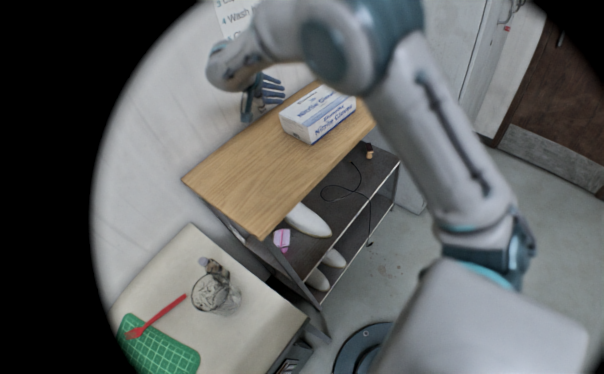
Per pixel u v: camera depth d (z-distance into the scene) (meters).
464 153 0.200
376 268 1.411
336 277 1.281
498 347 0.182
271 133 0.716
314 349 1.181
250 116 0.455
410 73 0.174
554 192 1.721
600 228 1.547
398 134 0.215
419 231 1.544
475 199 0.225
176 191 0.634
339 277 1.287
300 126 0.643
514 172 1.825
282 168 0.636
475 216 0.231
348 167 1.191
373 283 1.364
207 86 0.570
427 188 0.247
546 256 1.441
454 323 0.194
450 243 0.263
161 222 0.632
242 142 0.696
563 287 1.329
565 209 1.636
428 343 0.186
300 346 0.918
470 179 0.215
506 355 0.179
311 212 0.954
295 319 0.569
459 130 0.203
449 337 0.188
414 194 1.469
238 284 0.614
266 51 0.239
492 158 1.905
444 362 0.178
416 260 1.438
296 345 0.837
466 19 0.673
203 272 0.630
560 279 1.357
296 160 0.652
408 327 0.195
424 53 0.176
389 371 0.177
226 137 0.697
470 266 0.250
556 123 1.531
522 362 0.175
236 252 0.980
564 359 0.173
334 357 1.161
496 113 1.744
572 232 1.532
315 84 0.868
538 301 1.292
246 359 0.518
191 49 0.485
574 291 1.313
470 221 0.236
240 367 0.508
